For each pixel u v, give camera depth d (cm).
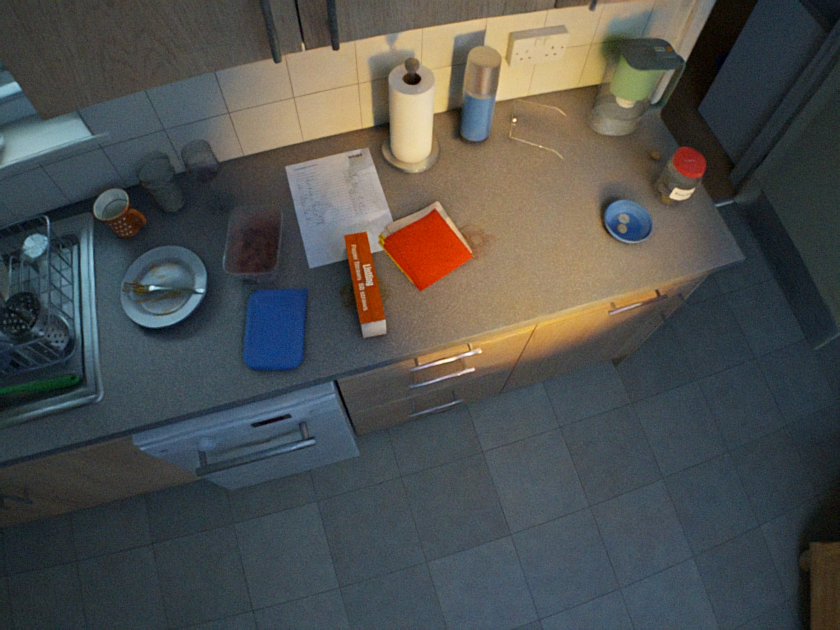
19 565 177.4
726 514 192.9
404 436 202.8
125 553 182.1
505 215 133.4
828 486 196.9
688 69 286.0
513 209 134.2
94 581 177.4
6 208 125.0
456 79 136.9
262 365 115.5
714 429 206.1
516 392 210.5
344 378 132.7
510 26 125.8
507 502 194.2
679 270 128.9
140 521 186.9
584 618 178.5
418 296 124.2
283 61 116.7
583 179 138.6
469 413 206.8
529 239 130.9
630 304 137.0
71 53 66.5
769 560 185.8
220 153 135.2
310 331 120.2
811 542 176.2
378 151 140.1
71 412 111.1
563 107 148.4
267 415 121.4
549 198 135.8
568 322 145.7
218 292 123.3
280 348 117.4
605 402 209.7
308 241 129.0
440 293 124.6
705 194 138.3
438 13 80.4
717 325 223.9
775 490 196.5
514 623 177.7
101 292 122.6
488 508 193.2
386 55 123.9
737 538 189.3
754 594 181.0
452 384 165.0
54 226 129.2
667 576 184.1
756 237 240.5
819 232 202.2
